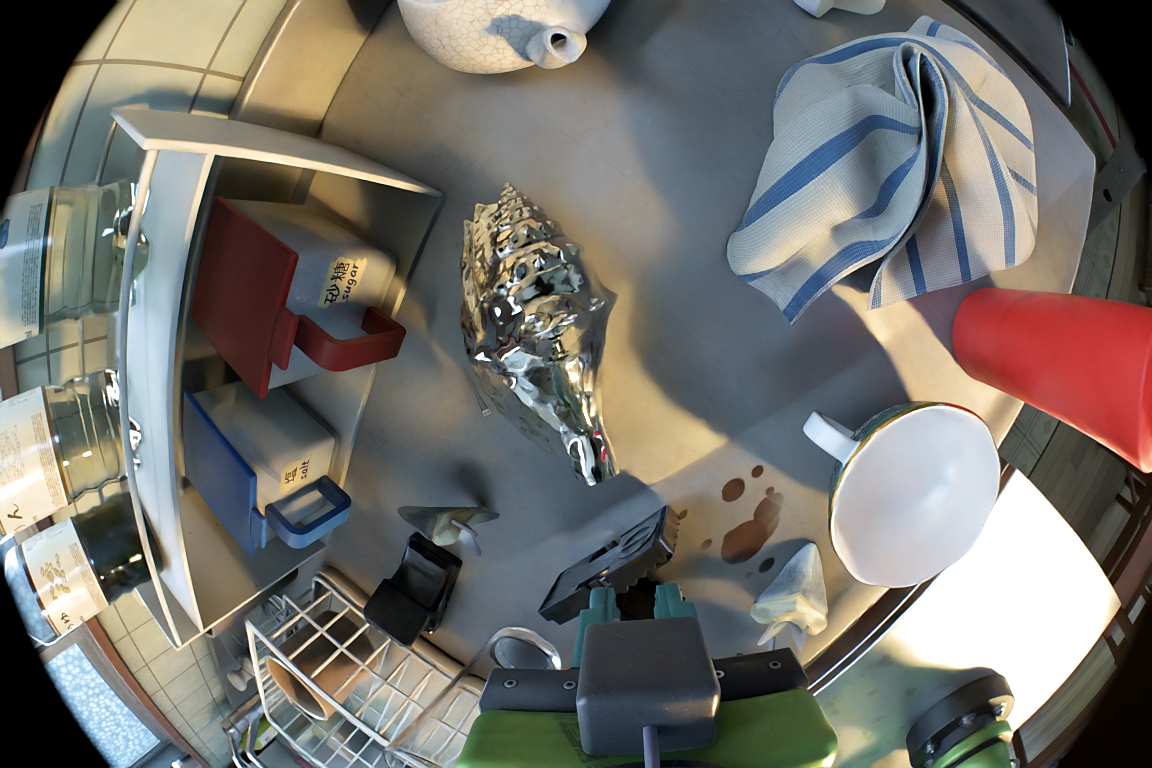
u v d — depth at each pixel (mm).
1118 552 403
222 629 287
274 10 167
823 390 223
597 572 247
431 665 335
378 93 255
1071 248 146
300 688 304
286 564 315
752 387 234
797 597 235
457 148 249
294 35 189
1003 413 189
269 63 189
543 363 199
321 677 280
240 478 234
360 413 310
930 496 204
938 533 190
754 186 210
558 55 148
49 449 87
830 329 215
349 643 312
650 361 247
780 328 223
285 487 270
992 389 190
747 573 258
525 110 233
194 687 416
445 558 311
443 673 333
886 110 142
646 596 273
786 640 260
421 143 255
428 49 191
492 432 285
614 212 234
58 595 85
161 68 120
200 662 428
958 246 178
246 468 232
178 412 280
